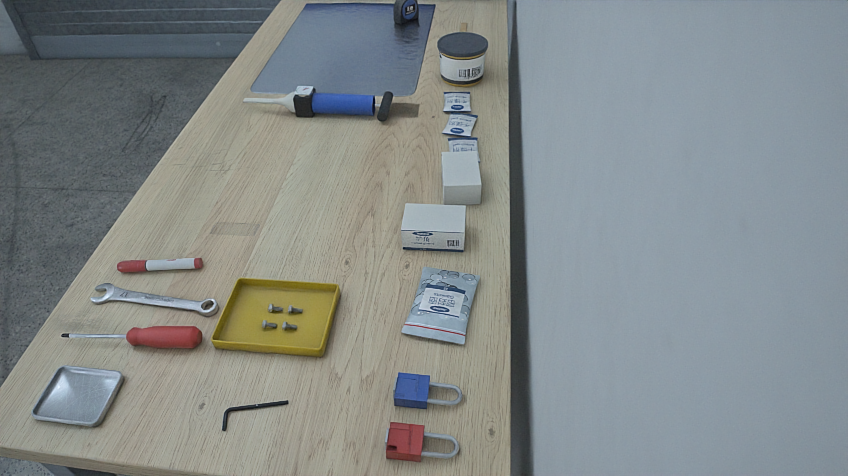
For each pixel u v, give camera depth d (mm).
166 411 705
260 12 3147
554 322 576
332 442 672
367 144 1122
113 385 730
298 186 1030
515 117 1459
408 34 1488
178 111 2940
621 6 351
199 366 753
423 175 1044
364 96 1173
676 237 235
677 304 230
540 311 701
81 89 3165
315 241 924
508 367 742
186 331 760
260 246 919
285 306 822
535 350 730
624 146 330
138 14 3218
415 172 1051
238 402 713
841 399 121
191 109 2950
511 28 1953
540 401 649
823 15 134
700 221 210
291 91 1283
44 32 3351
